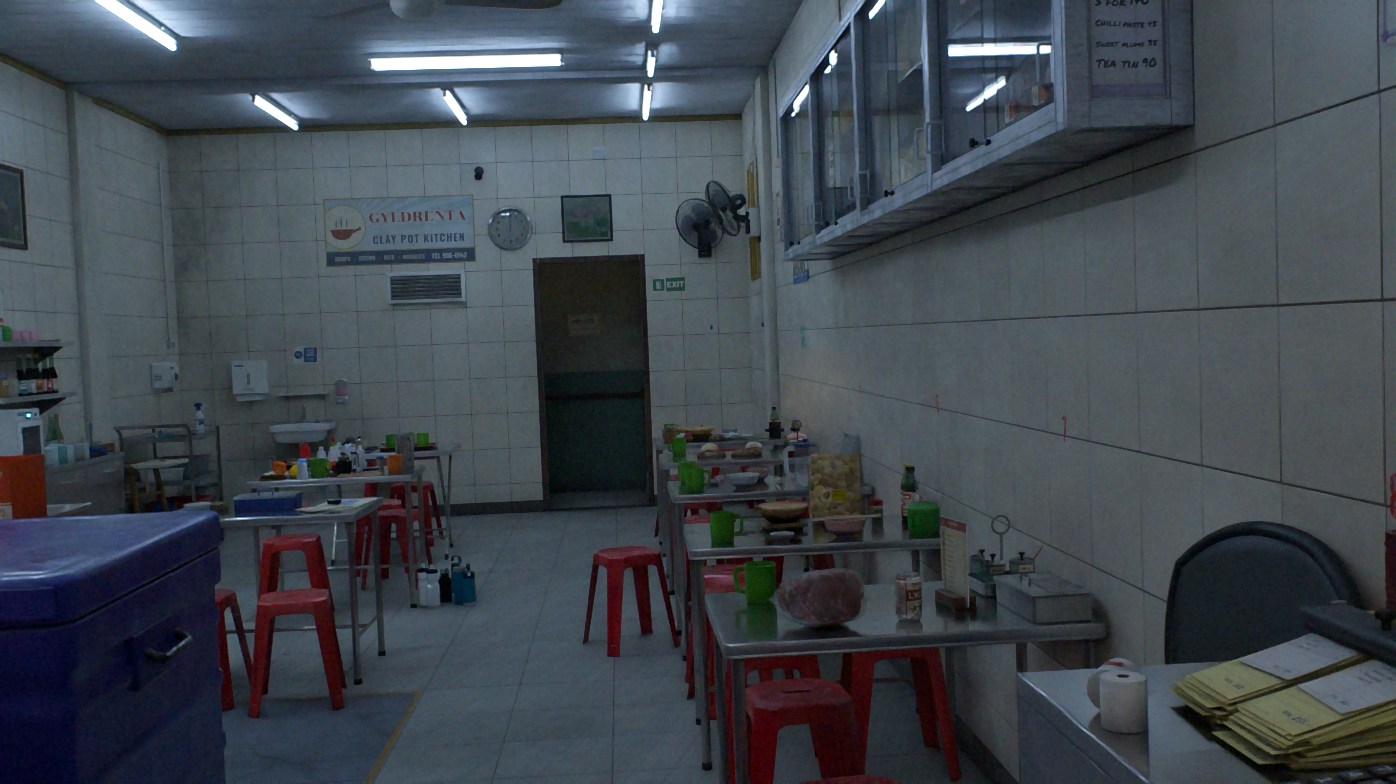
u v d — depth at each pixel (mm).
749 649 2977
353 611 5651
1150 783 1275
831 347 6924
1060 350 3326
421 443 9000
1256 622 2193
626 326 12564
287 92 9493
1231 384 2401
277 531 7694
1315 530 2129
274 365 11010
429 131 11013
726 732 3532
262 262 10968
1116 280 2934
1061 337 3314
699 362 11242
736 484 5926
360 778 4430
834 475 4729
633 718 5007
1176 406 2643
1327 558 2003
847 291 6371
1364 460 1979
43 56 8056
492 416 11146
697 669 4875
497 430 11154
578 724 4957
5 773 2248
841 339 6601
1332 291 2048
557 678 5644
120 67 8444
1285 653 1510
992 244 3886
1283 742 1306
